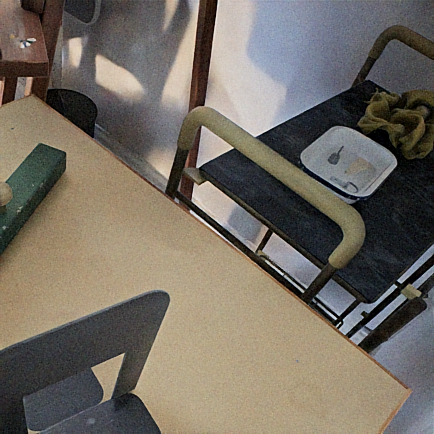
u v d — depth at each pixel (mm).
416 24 681
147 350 270
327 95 853
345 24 757
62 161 414
